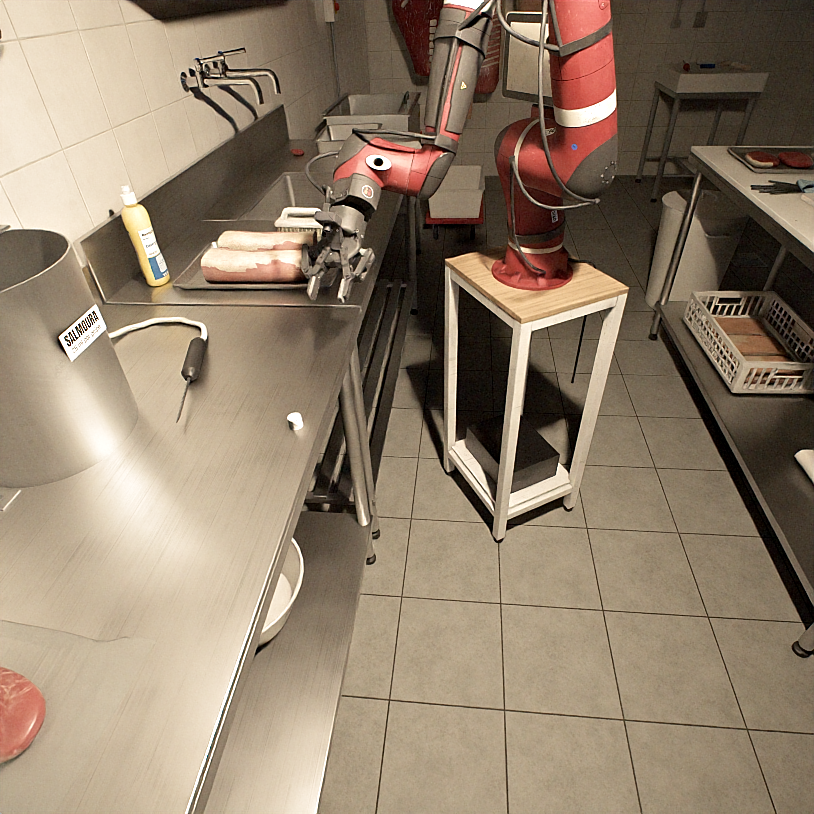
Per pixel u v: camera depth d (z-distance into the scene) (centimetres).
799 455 168.4
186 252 146.4
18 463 75.5
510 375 132.7
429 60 382.9
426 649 147.8
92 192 121.1
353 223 94.0
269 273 125.6
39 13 103.5
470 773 124.1
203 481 78.3
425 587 162.9
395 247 368.0
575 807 118.0
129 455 83.3
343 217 93.6
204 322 115.4
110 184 127.2
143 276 129.2
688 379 239.1
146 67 139.3
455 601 158.9
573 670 141.7
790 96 420.8
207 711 53.3
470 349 264.8
